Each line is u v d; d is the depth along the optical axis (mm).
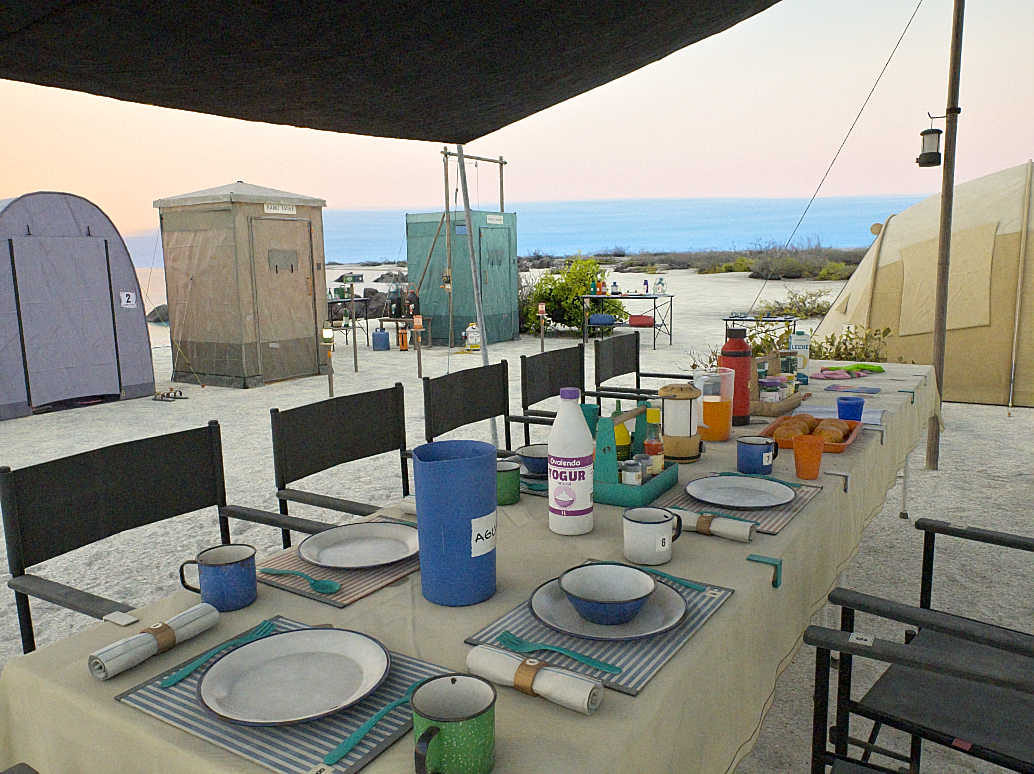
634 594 1193
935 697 1440
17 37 2296
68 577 3245
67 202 6969
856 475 2004
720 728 1130
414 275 11869
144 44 2426
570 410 1499
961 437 5347
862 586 2994
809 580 1577
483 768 805
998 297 6369
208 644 1115
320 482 4577
